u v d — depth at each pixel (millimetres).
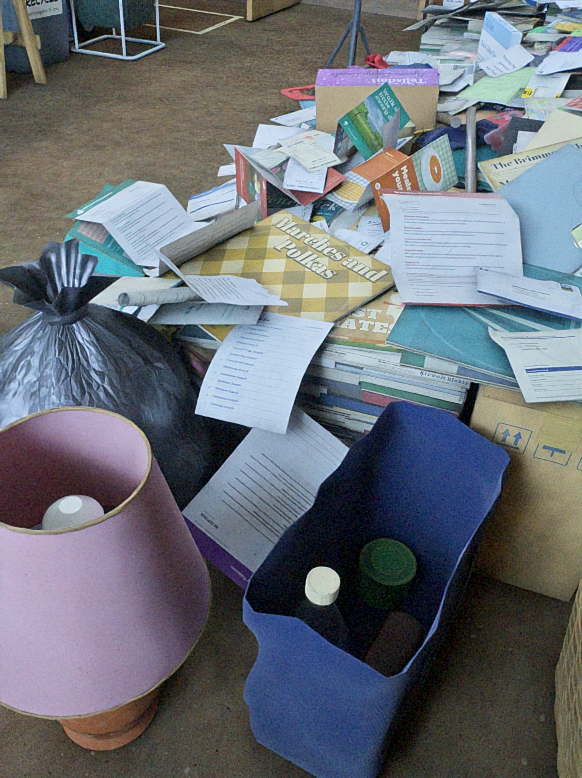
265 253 1183
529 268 1076
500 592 1008
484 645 937
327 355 997
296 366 956
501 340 901
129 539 560
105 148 2330
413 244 1049
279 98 2954
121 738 794
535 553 968
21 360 844
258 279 1130
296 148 1404
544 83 1586
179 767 785
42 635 562
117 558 556
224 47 3636
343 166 1506
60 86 2862
